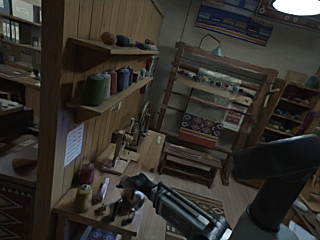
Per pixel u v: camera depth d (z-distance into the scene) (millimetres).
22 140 1366
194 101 2929
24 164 1133
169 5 2692
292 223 686
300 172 319
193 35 2786
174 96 3122
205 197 2599
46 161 1010
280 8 1645
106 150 1818
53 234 1280
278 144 303
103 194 1231
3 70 2965
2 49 3191
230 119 2939
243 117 2910
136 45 1537
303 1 1402
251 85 2636
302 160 294
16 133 1422
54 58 819
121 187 1057
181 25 2760
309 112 2520
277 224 373
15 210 1218
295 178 325
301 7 1513
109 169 1538
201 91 2866
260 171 302
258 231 377
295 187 339
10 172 1091
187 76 2825
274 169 291
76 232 1722
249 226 387
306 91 2799
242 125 2899
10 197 1185
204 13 2652
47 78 853
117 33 1315
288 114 2711
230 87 2673
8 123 1413
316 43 2648
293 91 2867
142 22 1819
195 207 733
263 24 2615
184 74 2820
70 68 897
